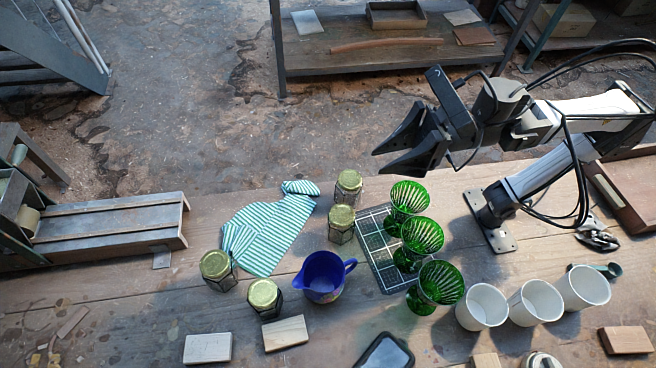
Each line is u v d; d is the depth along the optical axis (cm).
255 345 76.8
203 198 97.1
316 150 218.0
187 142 217.0
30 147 167.7
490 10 302.8
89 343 75.4
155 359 74.4
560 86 263.2
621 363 78.1
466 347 78.5
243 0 310.2
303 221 94.1
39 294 80.8
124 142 214.8
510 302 81.4
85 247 79.8
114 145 213.1
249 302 72.7
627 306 85.4
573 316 83.5
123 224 83.4
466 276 87.8
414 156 56.1
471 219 97.1
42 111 226.0
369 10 254.1
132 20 286.0
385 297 84.0
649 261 92.4
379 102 244.7
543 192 103.4
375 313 81.8
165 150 212.7
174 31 280.2
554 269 89.9
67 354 74.2
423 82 256.4
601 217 99.4
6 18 154.3
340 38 244.4
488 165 108.2
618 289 87.7
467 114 48.1
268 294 72.9
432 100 248.3
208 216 94.0
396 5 264.6
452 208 98.9
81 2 296.5
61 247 79.6
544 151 226.0
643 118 59.5
